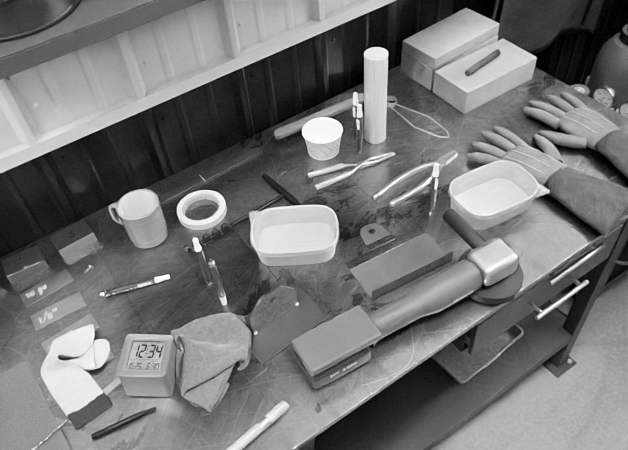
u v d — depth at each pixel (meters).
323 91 1.552
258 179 1.371
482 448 1.831
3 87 1.084
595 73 1.868
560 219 1.227
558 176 1.252
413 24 1.613
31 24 0.834
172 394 1.036
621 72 1.789
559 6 1.810
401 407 1.721
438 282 1.053
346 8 1.434
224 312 1.139
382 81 1.293
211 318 1.115
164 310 1.152
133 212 1.267
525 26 1.823
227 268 1.208
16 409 1.035
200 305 1.154
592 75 1.890
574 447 1.813
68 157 1.266
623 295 2.147
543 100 1.479
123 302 1.172
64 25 0.849
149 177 1.420
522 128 1.417
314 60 1.491
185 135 1.402
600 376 1.954
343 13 1.426
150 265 1.228
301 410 0.999
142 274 1.214
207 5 1.237
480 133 1.398
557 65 2.157
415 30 1.629
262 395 1.022
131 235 1.230
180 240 1.267
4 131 1.154
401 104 1.510
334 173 1.365
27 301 1.189
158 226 1.229
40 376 1.078
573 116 1.382
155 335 1.029
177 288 1.185
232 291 1.170
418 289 1.055
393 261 1.184
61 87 1.166
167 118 1.348
